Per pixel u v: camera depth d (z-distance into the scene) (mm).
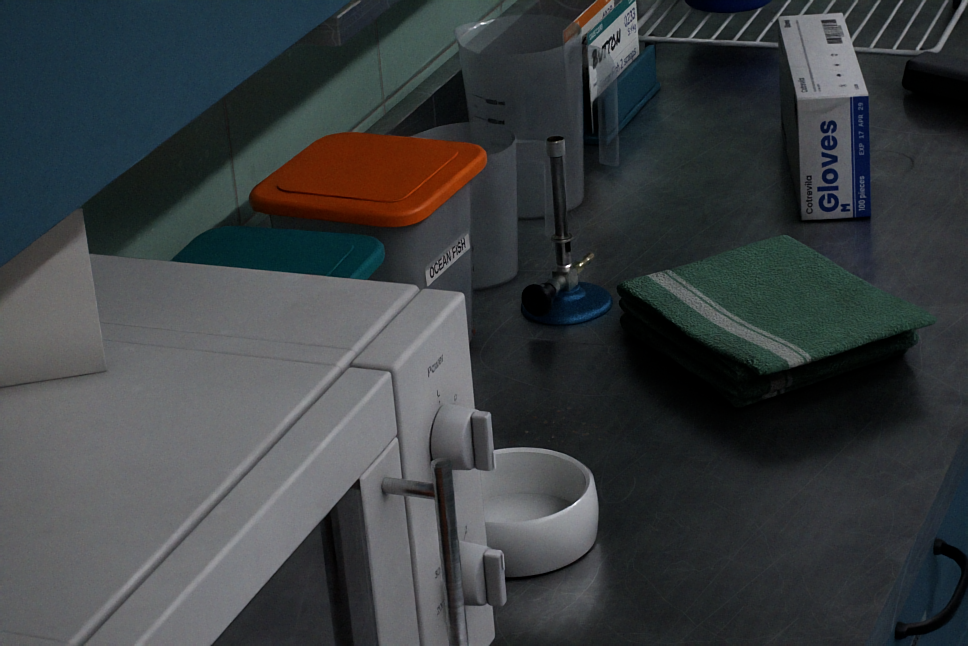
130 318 1579
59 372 1506
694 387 2030
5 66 1158
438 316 1550
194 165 2064
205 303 1591
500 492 1879
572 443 1960
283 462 1393
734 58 2733
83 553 1313
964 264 2202
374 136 2121
